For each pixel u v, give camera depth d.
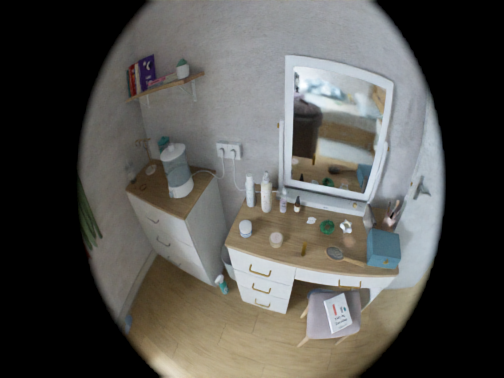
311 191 1.085
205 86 0.951
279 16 0.637
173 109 1.107
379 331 0.864
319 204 0.973
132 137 1.175
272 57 0.764
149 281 1.354
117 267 1.009
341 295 0.853
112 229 0.996
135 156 1.247
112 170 0.986
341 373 0.707
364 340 0.870
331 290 1.296
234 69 0.852
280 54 0.745
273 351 0.989
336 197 1.000
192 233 1.026
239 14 0.676
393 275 0.603
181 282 1.408
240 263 0.924
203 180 1.156
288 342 1.035
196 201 1.036
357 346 0.854
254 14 0.661
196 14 0.708
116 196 1.052
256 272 0.855
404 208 0.745
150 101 1.134
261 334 1.102
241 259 0.896
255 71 0.828
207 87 0.952
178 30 0.781
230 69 0.858
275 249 0.821
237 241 0.862
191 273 1.389
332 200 0.984
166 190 1.097
